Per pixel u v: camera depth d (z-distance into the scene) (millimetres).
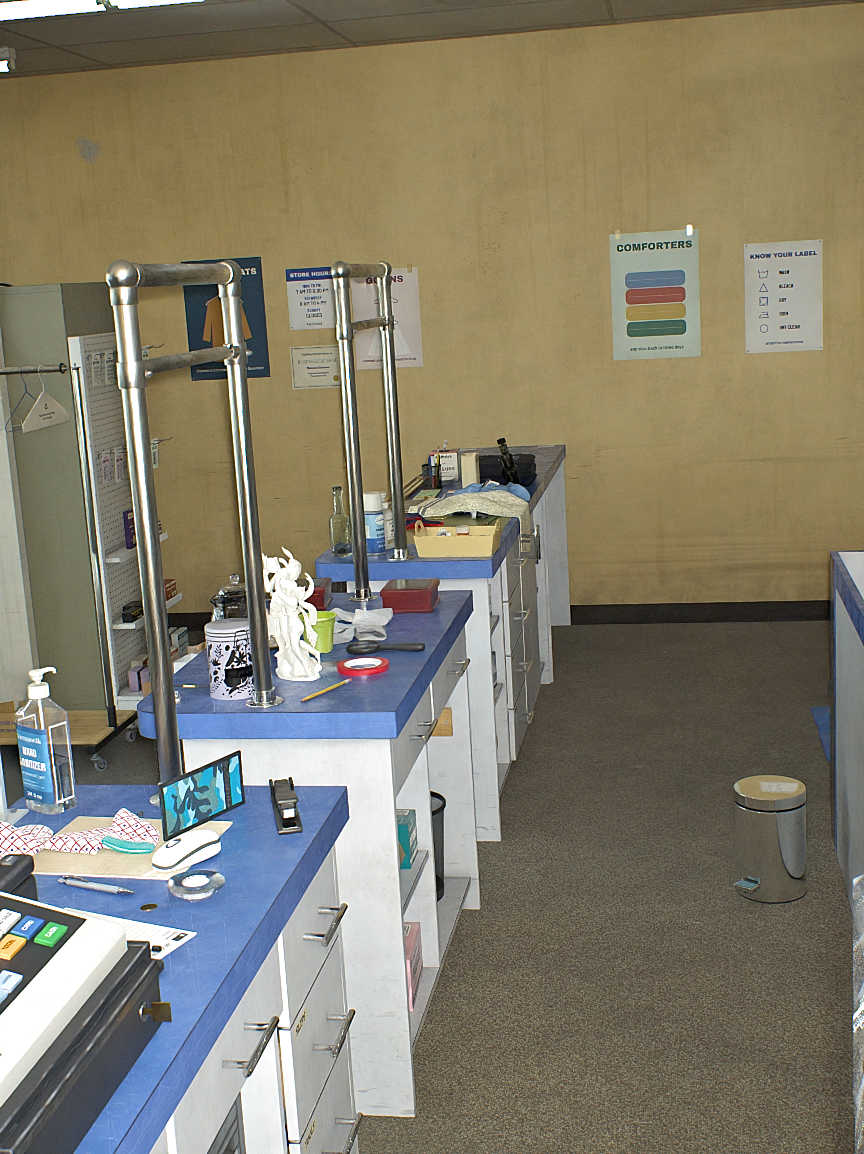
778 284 6878
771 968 3687
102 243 7386
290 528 7528
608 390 7113
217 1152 2058
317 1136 2330
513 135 6942
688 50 6735
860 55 6617
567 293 7051
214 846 2205
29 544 5967
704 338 6987
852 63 6629
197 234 7295
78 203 7364
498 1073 3278
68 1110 1433
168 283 2484
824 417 6969
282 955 2166
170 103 7183
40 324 5766
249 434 2906
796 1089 3145
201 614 7704
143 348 6234
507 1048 3382
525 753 5448
